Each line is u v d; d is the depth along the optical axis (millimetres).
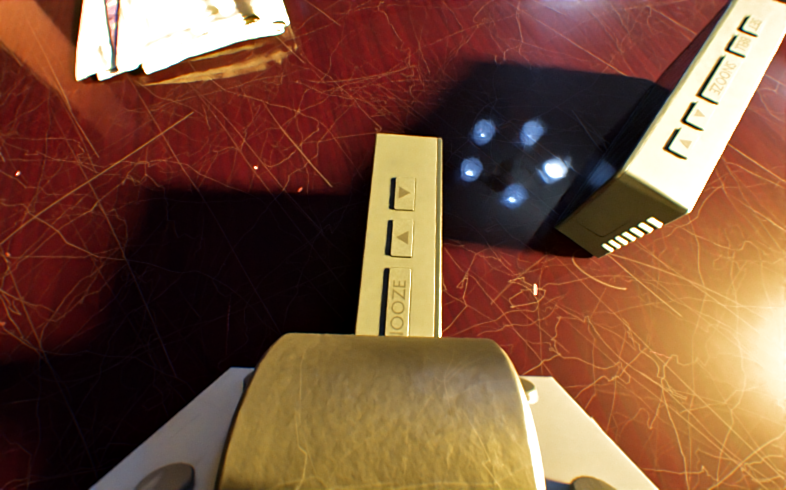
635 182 125
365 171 201
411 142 133
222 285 174
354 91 228
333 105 224
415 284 109
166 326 166
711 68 147
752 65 148
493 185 196
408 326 103
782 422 145
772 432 143
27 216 192
